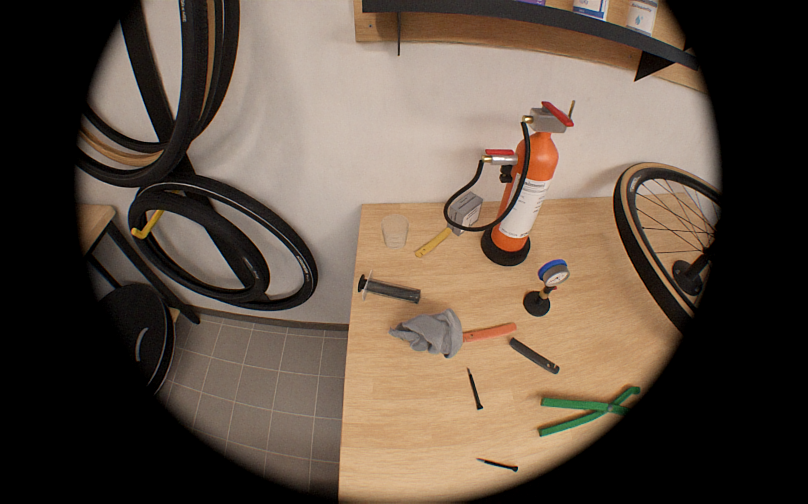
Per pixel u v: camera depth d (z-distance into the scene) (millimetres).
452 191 732
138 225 590
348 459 283
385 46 501
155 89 490
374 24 457
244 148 633
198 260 948
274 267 951
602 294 491
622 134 617
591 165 683
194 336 1166
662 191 759
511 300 508
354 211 772
